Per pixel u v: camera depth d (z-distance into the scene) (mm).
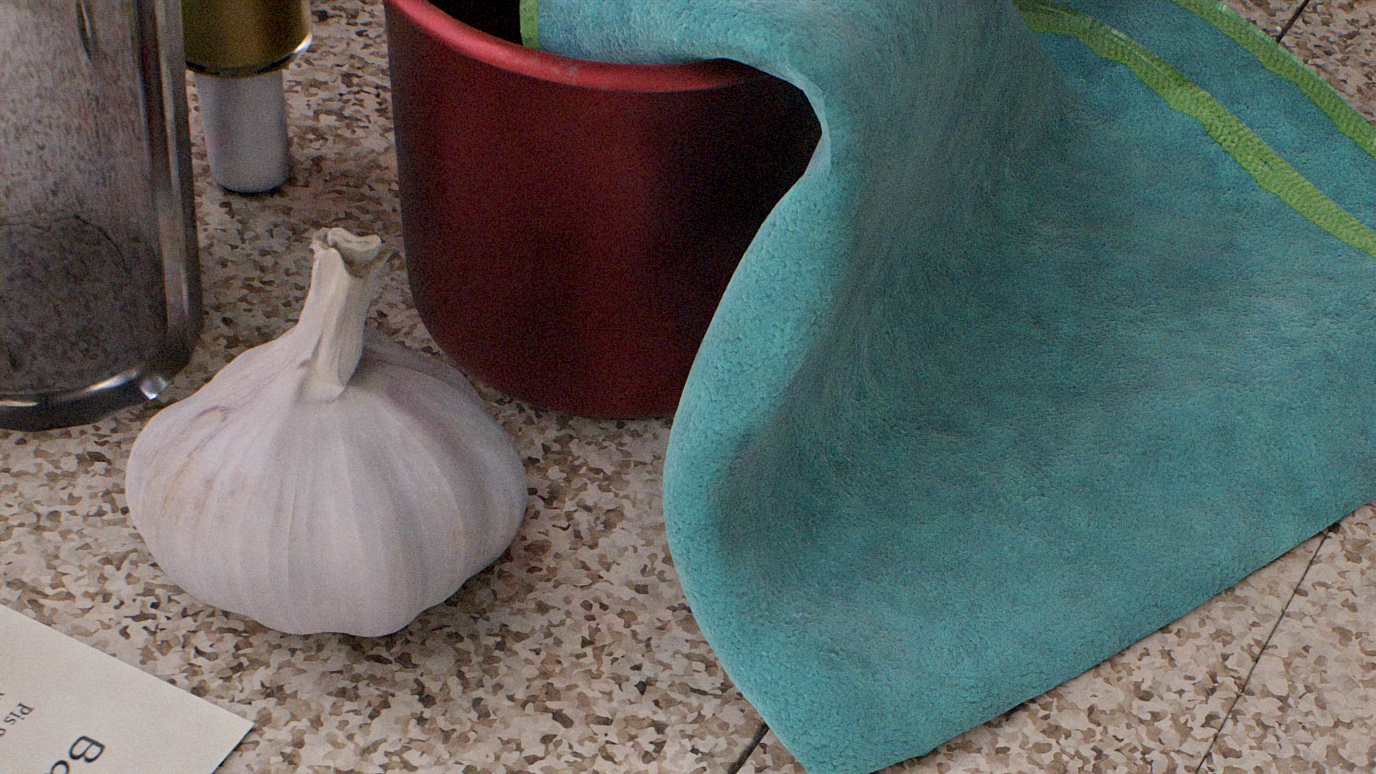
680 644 339
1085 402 373
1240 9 478
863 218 303
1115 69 431
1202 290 399
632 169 321
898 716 323
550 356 354
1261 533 364
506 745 322
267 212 396
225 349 371
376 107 420
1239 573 360
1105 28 430
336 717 322
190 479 300
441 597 320
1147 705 342
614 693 331
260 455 296
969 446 365
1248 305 395
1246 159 421
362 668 329
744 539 327
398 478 302
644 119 313
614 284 340
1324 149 423
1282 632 356
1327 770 337
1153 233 409
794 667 320
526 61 302
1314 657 353
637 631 340
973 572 346
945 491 357
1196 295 398
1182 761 335
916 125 321
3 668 320
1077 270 399
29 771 309
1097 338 386
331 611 308
